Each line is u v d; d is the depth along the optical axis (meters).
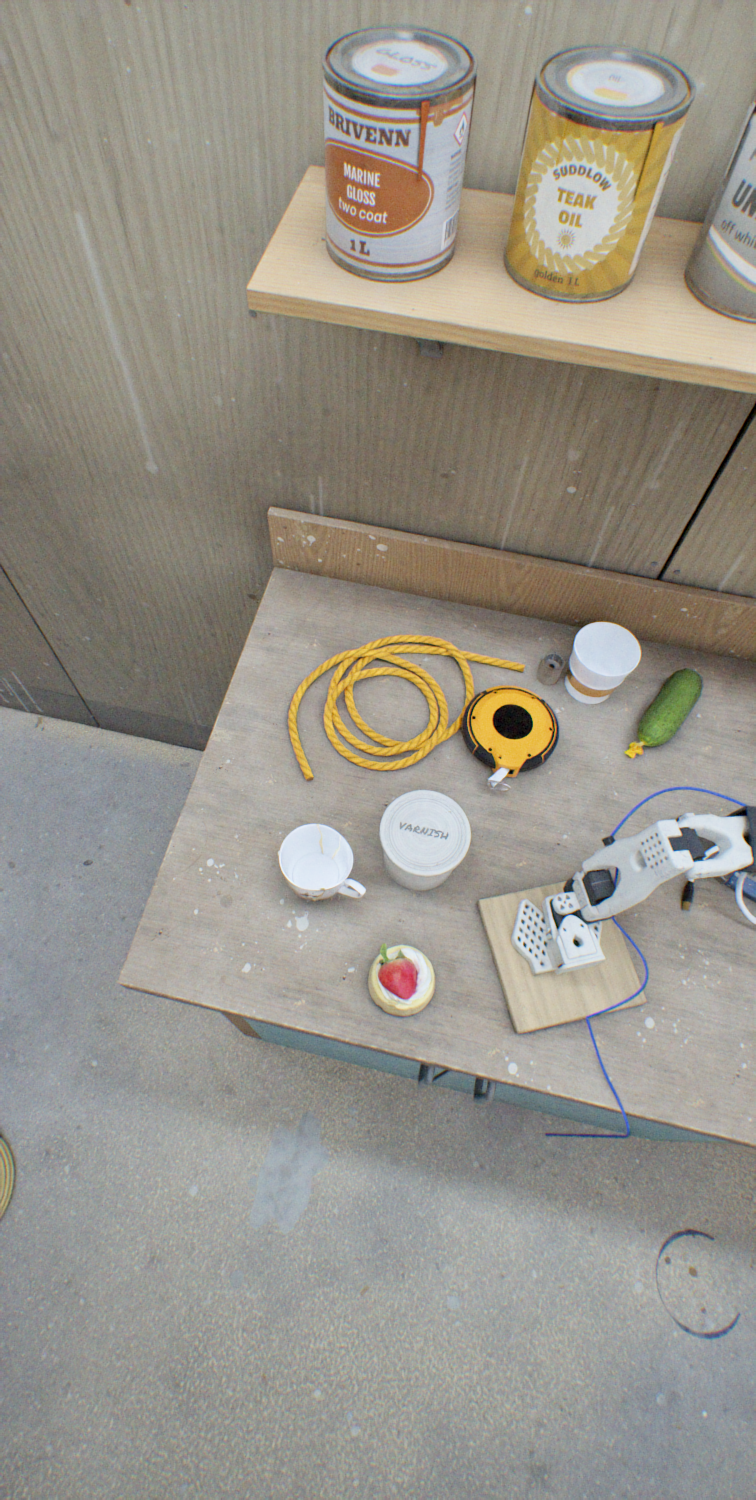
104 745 2.014
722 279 0.595
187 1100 1.620
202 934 0.941
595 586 1.087
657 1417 1.392
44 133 0.742
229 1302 1.458
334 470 1.037
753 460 0.876
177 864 0.982
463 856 0.897
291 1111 1.615
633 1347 1.440
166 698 1.775
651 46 0.584
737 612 1.066
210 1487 1.334
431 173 0.558
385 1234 1.515
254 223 0.771
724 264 0.587
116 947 1.768
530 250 0.597
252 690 1.108
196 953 0.930
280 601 1.185
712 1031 0.900
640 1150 1.595
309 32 0.625
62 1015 1.695
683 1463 1.363
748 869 0.776
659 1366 1.427
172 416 1.019
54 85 0.703
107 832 1.900
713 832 0.776
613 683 1.047
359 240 0.600
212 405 0.988
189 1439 1.364
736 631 1.101
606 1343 1.441
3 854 1.867
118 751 2.006
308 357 0.892
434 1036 0.891
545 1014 0.891
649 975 0.929
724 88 0.596
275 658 1.135
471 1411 1.390
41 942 1.769
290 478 1.069
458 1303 1.465
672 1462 1.363
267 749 1.063
